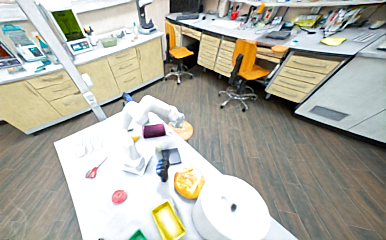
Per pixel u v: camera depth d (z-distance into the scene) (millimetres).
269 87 2152
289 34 1956
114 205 885
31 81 1979
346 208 1523
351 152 1851
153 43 2575
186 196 830
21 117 2163
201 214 543
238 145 2011
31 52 2080
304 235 1405
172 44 2568
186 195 825
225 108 2491
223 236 461
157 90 3005
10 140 2403
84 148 1156
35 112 2207
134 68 2633
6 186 1929
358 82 1675
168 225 794
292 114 2271
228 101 2421
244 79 2157
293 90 1976
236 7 2511
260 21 2207
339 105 1835
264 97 2563
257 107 2433
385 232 1428
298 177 1703
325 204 1543
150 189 924
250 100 2553
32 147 2286
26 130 2303
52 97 2197
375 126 1761
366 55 1562
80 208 895
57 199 1760
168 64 3638
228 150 1973
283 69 1946
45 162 2098
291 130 2096
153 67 2857
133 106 771
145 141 1174
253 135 2095
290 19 2185
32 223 1637
